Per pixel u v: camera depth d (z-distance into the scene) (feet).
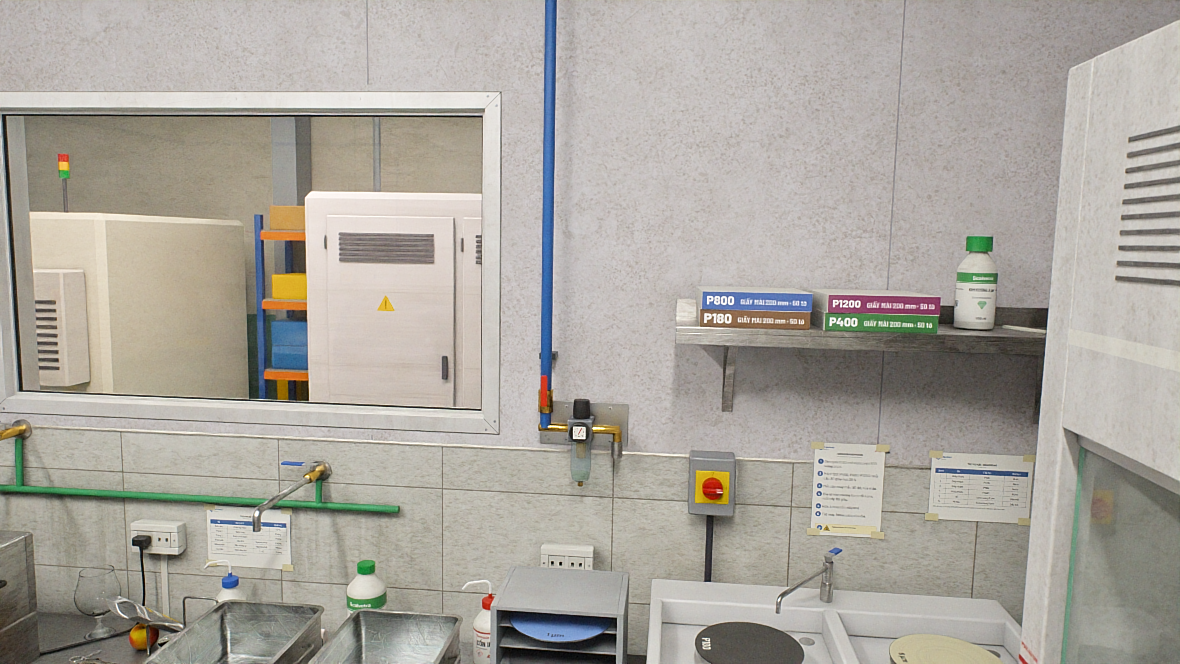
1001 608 5.478
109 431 6.363
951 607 5.478
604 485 5.990
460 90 5.787
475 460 6.074
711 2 5.539
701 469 5.689
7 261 6.375
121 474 6.397
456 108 5.796
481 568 6.165
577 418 5.721
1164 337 2.499
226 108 5.986
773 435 5.826
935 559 5.792
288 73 5.906
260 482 6.279
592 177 5.757
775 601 5.518
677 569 6.003
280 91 5.920
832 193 5.596
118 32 6.007
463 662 5.922
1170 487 2.540
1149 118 2.615
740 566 5.950
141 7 5.967
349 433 6.167
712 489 5.598
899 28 5.431
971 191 5.498
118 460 6.386
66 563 6.537
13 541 5.529
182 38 5.960
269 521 6.300
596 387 5.924
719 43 5.564
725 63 5.574
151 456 6.352
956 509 5.730
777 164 5.613
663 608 5.528
